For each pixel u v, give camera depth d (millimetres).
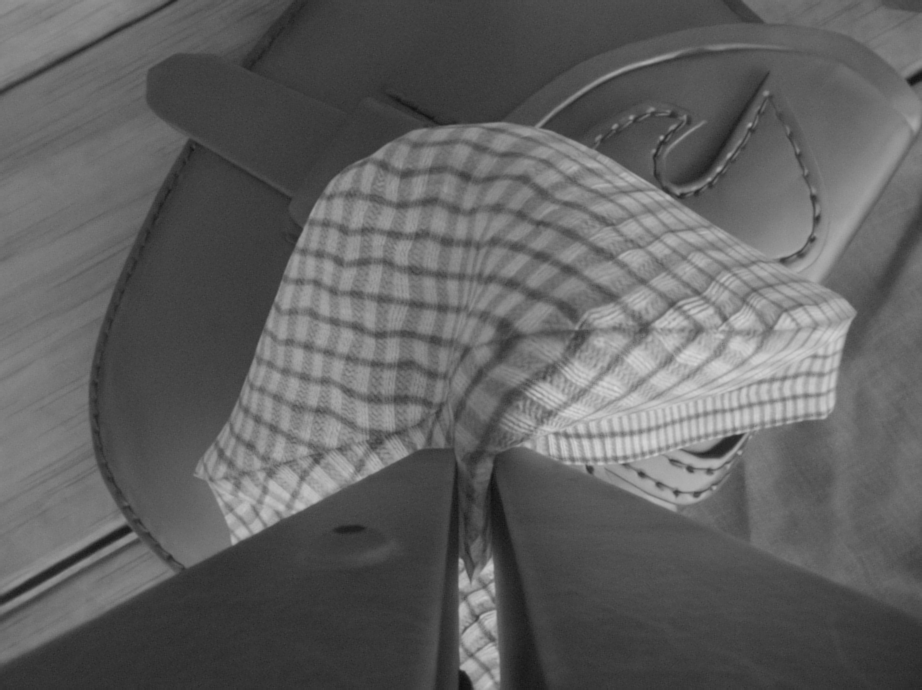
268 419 117
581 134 141
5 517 185
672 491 145
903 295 181
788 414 141
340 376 108
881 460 175
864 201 157
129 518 171
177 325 160
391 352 104
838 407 177
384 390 104
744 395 141
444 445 99
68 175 199
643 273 81
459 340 86
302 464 111
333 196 112
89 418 176
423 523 53
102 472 173
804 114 151
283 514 144
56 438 187
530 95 142
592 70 145
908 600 170
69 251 195
